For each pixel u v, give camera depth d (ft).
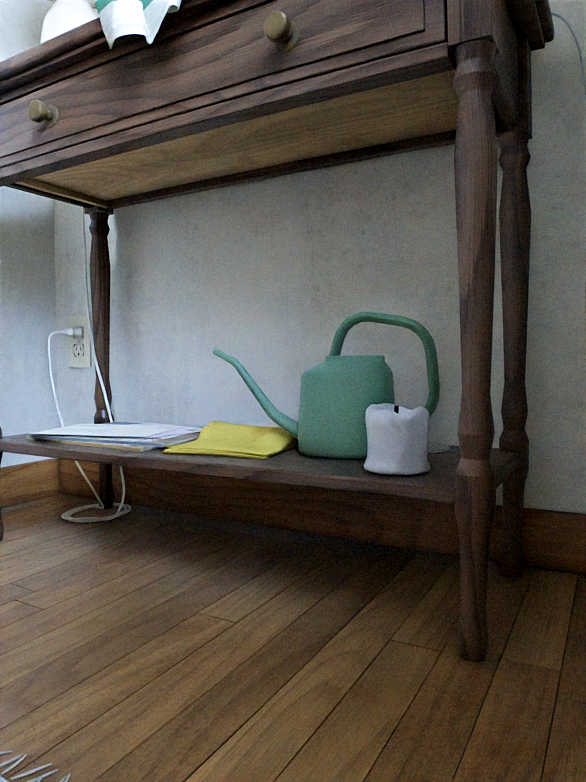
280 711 1.619
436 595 2.412
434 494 1.917
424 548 2.963
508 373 2.566
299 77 2.068
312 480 2.142
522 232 2.494
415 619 2.191
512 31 2.324
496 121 2.506
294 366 3.333
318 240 3.217
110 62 2.525
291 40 2.057
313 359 3.270
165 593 2.468
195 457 2.514
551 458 2.678
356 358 2.429
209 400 3.647
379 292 3.057
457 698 1.664
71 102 2.643
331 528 3.222
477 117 1.765
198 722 1.569
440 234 2.882
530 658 1.880
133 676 1.806
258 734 1.516
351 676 1.799
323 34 2.001
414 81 2.163
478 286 1.795
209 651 1.967
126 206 3.919
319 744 1.473
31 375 4.148
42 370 4.229
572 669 1.802
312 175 3.215
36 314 4.175
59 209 4.255
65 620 2.204
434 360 2.387
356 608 2.300
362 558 2.885
